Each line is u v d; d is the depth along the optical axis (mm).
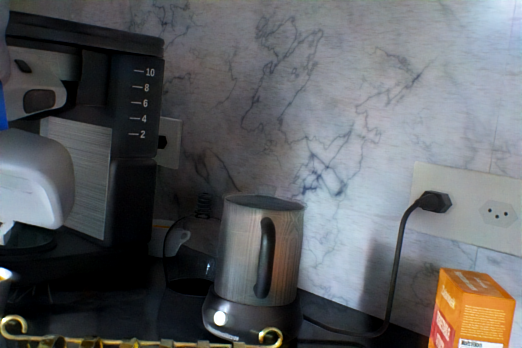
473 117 763
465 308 579
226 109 1054
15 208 596
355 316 856
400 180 833
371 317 860
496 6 741
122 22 1251
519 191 718
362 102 871
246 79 1021
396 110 835
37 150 579
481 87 755
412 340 791
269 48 986
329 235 914
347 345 750
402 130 829
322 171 920
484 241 747
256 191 1011
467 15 765
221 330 709
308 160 937
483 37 752
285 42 963
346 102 889
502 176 732
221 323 701
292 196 960
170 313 788
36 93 560
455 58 777
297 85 949
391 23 837
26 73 565
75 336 686
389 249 846
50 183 567
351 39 881
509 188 726
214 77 1073
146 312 782
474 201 754
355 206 882
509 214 726
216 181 1074
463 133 772
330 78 907
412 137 819
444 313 625
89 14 1331
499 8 739
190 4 1111
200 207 880
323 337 767
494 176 738
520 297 729
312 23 927
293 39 952
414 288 822
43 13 1342
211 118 1080
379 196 855
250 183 1020
